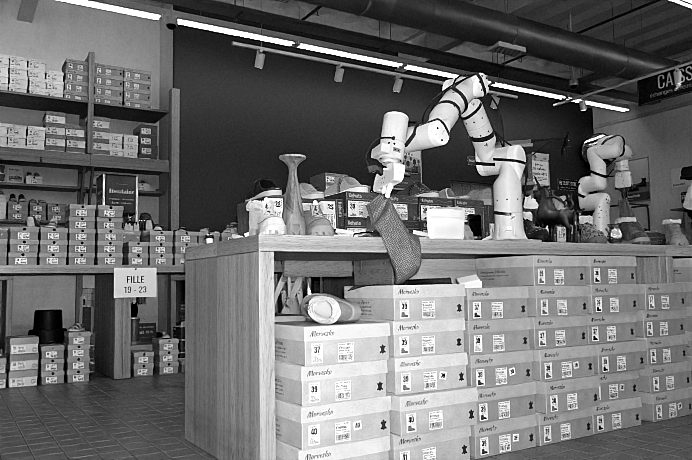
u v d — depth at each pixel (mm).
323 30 7353
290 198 2371
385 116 2505
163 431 2849
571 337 2625
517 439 2420
